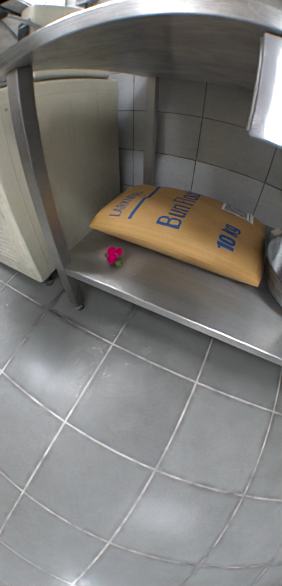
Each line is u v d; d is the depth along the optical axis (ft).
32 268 2.158
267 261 1.511
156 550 0.962
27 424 1.665
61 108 1.268
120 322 2.394
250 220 1.864
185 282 1.773
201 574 0.686
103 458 1.558
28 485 1.284
